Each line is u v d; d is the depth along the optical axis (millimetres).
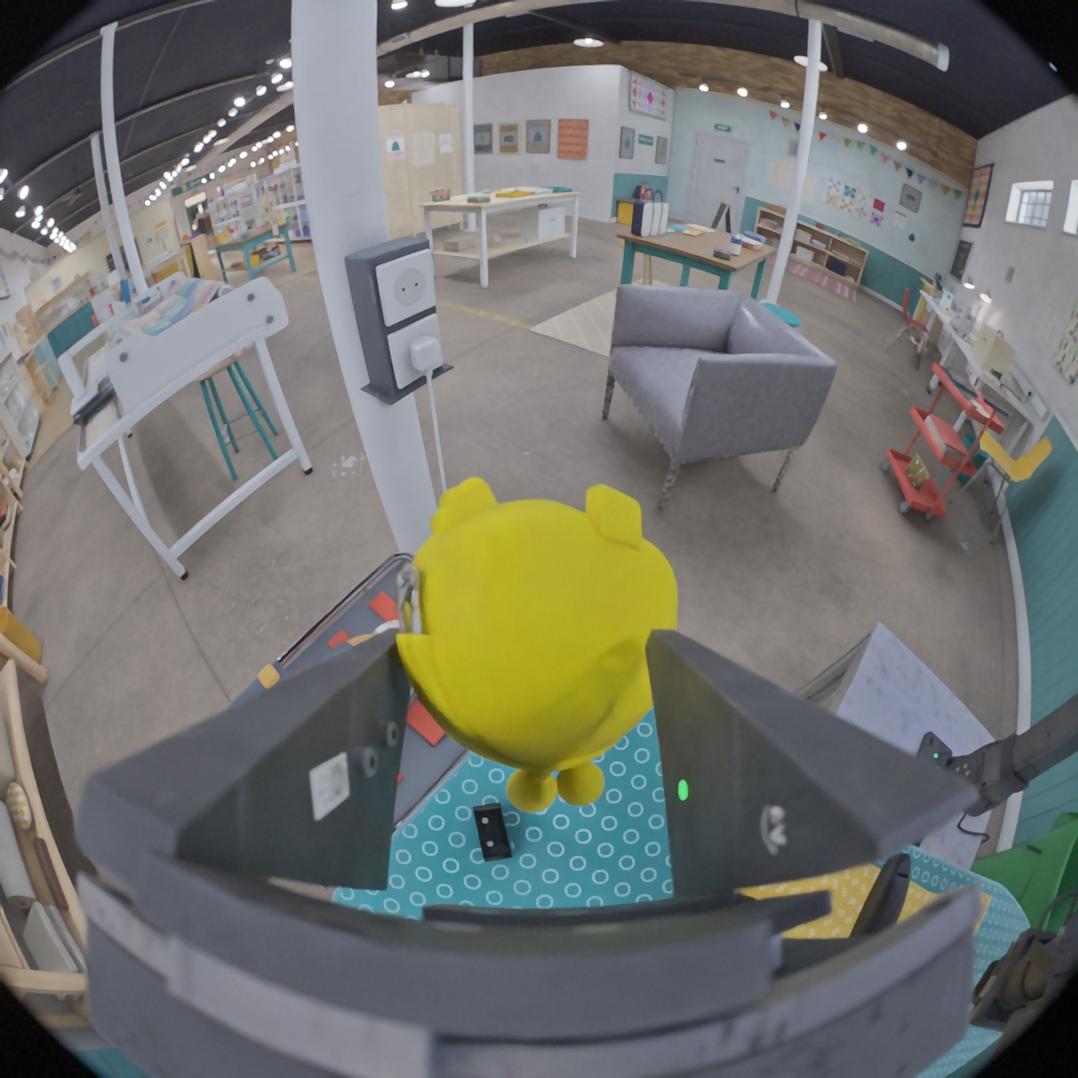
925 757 365
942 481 2034
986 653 1246
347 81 258
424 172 4105
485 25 3455
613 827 324
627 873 295
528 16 3101
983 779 217
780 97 3605
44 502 1834
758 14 1674
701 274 4081
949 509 1866
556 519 109
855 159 3673
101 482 1934
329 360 2629
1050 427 1275
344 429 2113
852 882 249
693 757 78
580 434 2078
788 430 1525
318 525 1703
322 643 447
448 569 98
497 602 95
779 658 1350
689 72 4110
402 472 770
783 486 1898
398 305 481
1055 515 1148
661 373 1597
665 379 1571
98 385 1104
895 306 5049
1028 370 1594
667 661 102
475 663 93
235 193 5851
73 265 4032
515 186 6139
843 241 4776
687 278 3204
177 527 1685
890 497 1894
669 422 1497
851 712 436
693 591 1531
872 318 4175
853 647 567
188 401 2460
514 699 95
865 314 4224
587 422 2141
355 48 223
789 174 4728
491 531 100
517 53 5155
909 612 1435
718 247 2241
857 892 239
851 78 2395
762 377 1286
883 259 4651
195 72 1797
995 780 199
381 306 471
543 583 101
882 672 467
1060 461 1139
